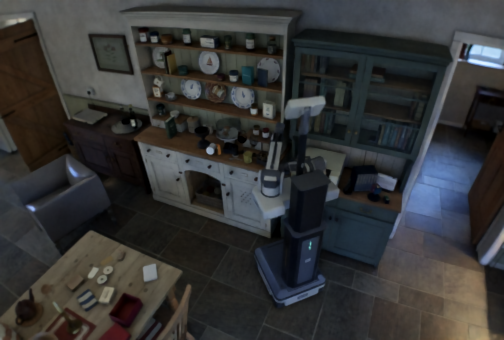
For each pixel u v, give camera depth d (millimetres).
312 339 2354
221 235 3243
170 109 3363
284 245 2249
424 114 1972
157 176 3430
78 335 1657
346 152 2744
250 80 2545
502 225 2531
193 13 2323
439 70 1778
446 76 2059
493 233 2674
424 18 1933
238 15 2187
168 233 3282
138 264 2070
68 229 2895
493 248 2654
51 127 4209
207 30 2624
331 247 2922
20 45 3488
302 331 2408
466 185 3775
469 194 3568
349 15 2132
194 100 3052
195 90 3037
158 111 3262
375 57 1904
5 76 3410
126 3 2852
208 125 3168
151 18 2564
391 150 2223
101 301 1802
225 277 2833
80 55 3545
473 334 2269
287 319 2494
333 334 2375
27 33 3514
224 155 2864
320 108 1735
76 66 3691
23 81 3651
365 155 2648
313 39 2012
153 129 3303
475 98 4538
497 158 2942
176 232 3291
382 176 2501
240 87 2813
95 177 2960
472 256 2896
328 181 1862
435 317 2425
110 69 3442
